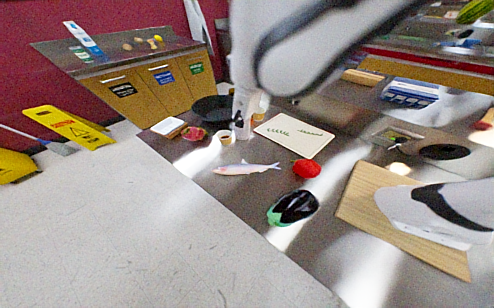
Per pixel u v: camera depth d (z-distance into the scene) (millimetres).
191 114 649
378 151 512
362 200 385
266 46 131
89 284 879
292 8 157
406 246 318
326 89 536
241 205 385
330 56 121
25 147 1449
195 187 1301
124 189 1284
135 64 1195
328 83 568
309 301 838
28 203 1197
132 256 970
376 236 332
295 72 137
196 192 1270
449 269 293
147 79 1325
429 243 322
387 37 1535
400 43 1460
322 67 130
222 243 1022
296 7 156
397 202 336
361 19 96
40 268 927
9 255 970
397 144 441
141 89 1350
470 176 433
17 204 1191
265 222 358
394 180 425
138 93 1356
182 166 465
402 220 327
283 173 450
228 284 883
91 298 840
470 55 1252
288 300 840
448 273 297
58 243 1016
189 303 830
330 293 861
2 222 1102
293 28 112
